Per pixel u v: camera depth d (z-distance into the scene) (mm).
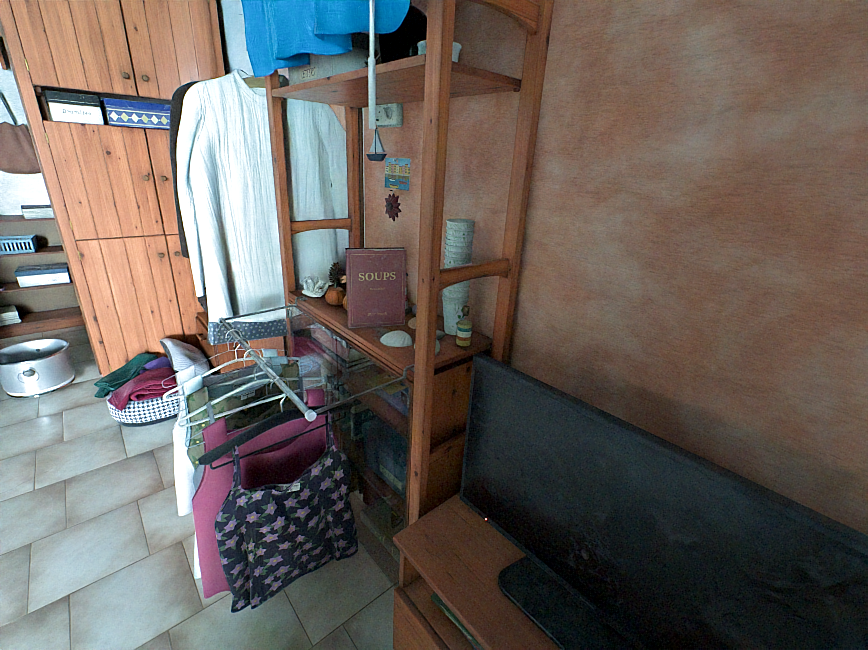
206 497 1024
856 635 511
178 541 1549
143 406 2113
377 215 1548
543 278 1039
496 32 996
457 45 874
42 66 1837
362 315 1214
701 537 628
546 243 1012
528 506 892
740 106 676
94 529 1579
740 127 682
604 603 794
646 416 908
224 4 2260
